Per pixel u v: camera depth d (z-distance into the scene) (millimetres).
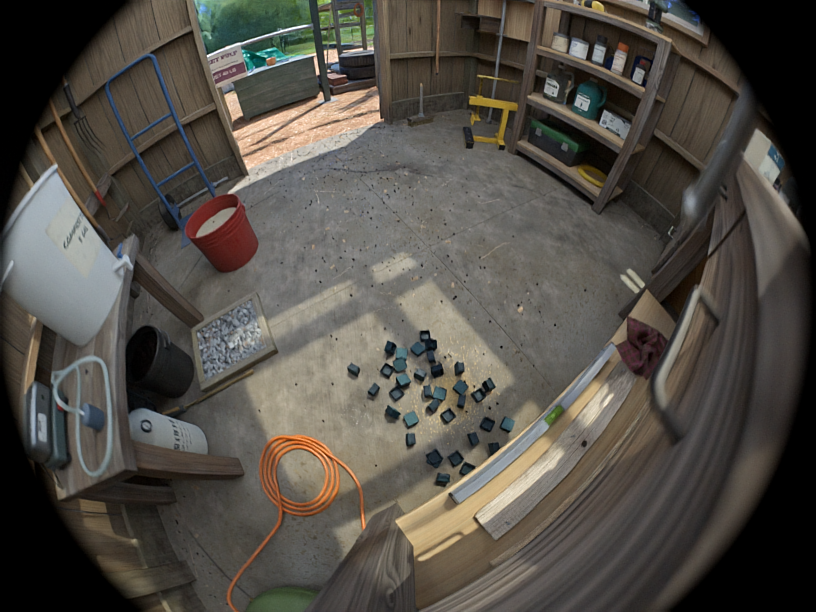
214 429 757
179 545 475
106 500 287
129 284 514
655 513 53
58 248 240
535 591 60
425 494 672
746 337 67
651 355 647
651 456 89
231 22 7187
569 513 106
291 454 733
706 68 372
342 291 1069
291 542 570
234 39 8359
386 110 1899
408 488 683
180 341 945
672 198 1106
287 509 632
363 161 1633
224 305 1044
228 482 659
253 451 729
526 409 799
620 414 565
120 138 859
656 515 51
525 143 1588
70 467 193
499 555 410
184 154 1290
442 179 1491
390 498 667
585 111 1115
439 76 1889
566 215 1329
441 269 1119
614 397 580
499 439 753
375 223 1283
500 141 1730
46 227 193
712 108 522
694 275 623
